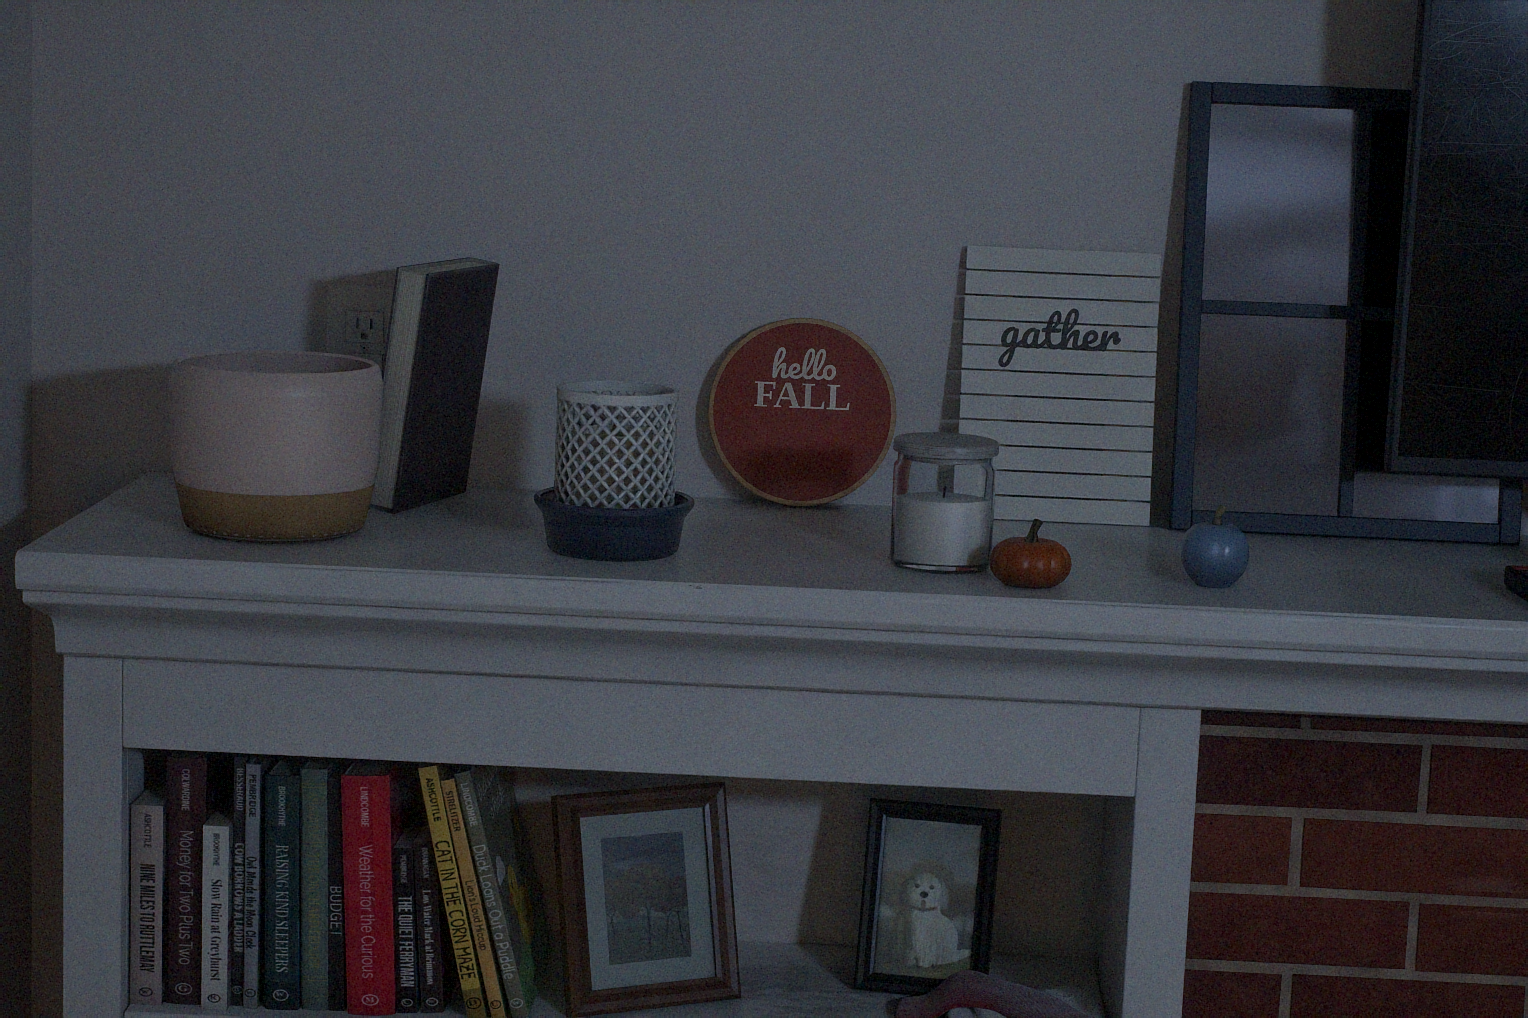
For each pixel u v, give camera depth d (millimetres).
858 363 2703
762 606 2324
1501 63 2483
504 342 2734
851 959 2746
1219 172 2662
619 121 2697
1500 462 2536
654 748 2469
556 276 2722
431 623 2363
